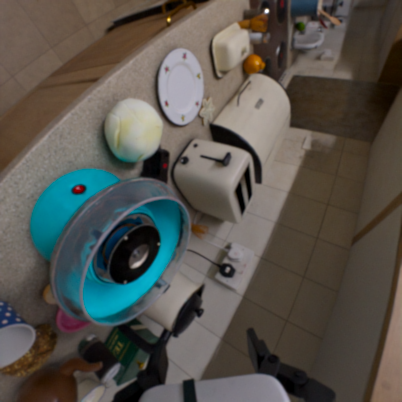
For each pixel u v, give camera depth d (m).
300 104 1.018
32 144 0.267
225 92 0.655
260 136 0.652
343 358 0.334
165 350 0.177
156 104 0.428
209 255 0.726
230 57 0.516
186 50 0.422
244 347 0.541
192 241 0.776
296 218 0.705
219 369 0.526
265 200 0.780
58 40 0.834
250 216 0.762
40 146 0.267
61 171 0.306
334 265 0.586
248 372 0.503
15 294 0.291
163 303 0.410
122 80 0.341
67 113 0.287
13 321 0.238
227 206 0.523
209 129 0.648
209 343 0.572
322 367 0.404
